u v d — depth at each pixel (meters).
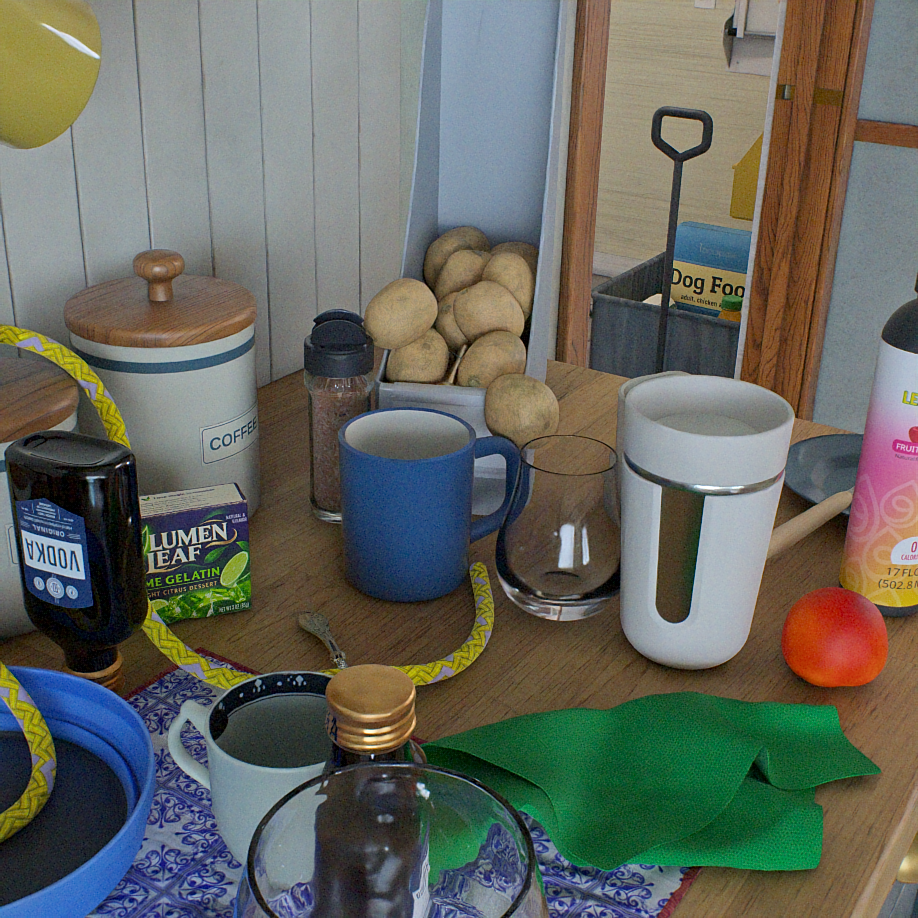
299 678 0.575
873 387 0.740
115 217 0.897
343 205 1.114
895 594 0.765
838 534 0.870
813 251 2.393
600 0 1.402
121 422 0.726
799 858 0.570
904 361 0.712
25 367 0.746
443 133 1.050
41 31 0.545
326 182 1.086
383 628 0.748
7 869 0.554
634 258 4.511
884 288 2.442
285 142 1.030
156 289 0.810
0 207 0.818
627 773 0.628
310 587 0.788
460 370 0.855
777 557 0.839
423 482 0.737
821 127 2.308
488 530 0.810
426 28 0.944
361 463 0.739
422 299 0.827
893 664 0.729
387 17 1.102
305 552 0.828
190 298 0.820
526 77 1.024
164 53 0.899
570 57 1.410
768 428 0.691
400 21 1.118
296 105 1.030
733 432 0.691
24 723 0.615
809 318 2.441
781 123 2.344
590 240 1.526
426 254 1.010
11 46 0.534
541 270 0.928
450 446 0.799
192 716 0.549
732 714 0.665
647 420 0.658
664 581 0.688
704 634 0.695
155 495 0.735
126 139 0.888
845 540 0.786
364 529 0.757
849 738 0.665
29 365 0.750
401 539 0.751
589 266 1.541
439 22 1.003
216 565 0.741
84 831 0.579
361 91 1.096
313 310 1.115
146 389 0.783
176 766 0.627
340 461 0.761
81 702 0.637
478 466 0.856
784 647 0.705
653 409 0.708
